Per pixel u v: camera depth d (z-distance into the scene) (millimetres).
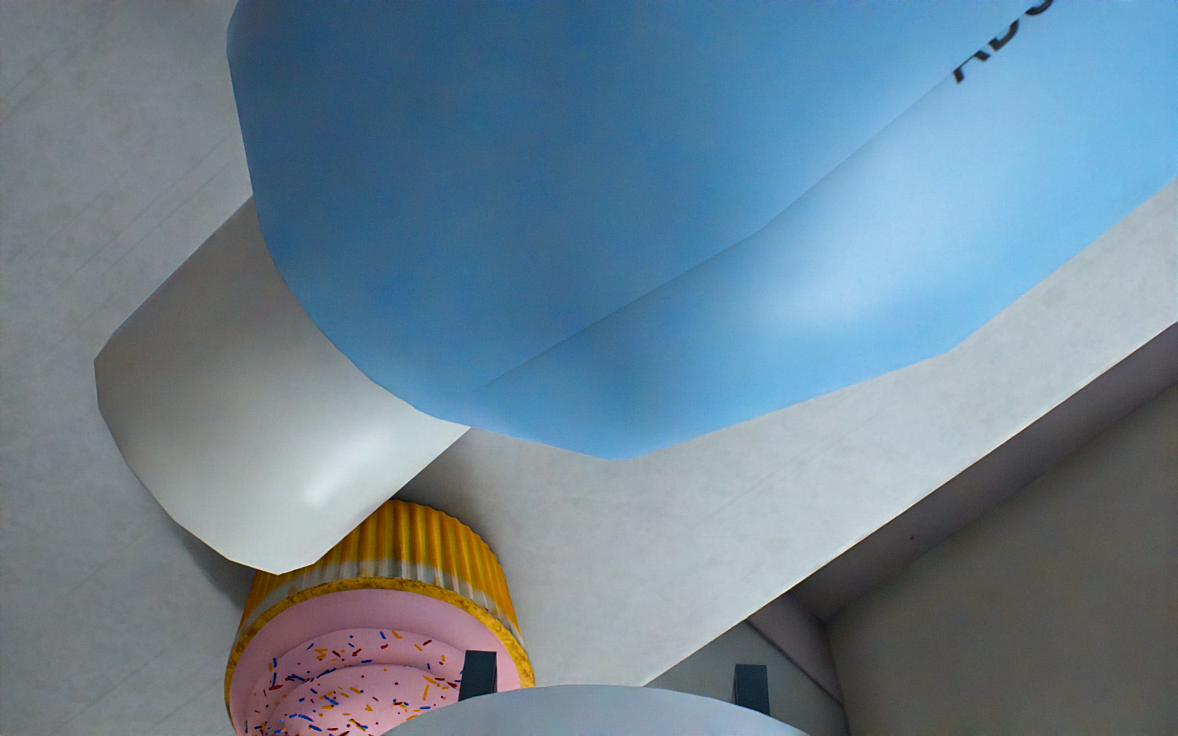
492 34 226
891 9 213
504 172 233
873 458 407
